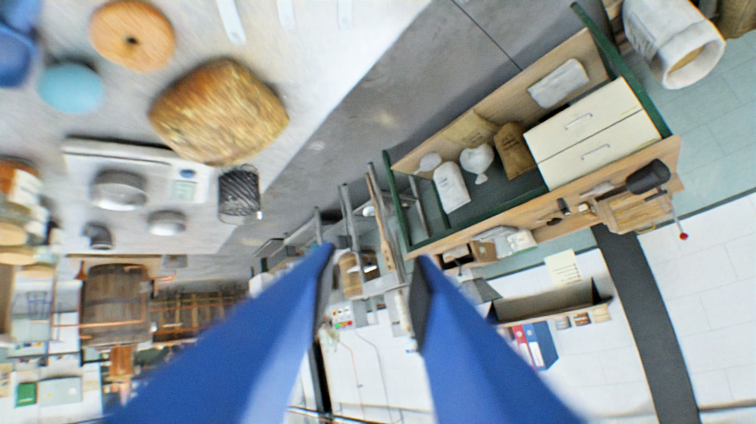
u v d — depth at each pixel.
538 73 1.508
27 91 0.268
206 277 4.795
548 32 1.462
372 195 2.282
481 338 0.059
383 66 1.503
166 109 0.328
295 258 3.685
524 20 1.366
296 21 0.312
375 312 2.999
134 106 0.356
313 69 0.384
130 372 1.929
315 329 0.084
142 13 0.236
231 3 0.266
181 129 0.335
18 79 0.232
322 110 0.465
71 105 0.259
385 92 1.694
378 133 2.071
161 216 0.630
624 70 1.125
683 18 0.954
